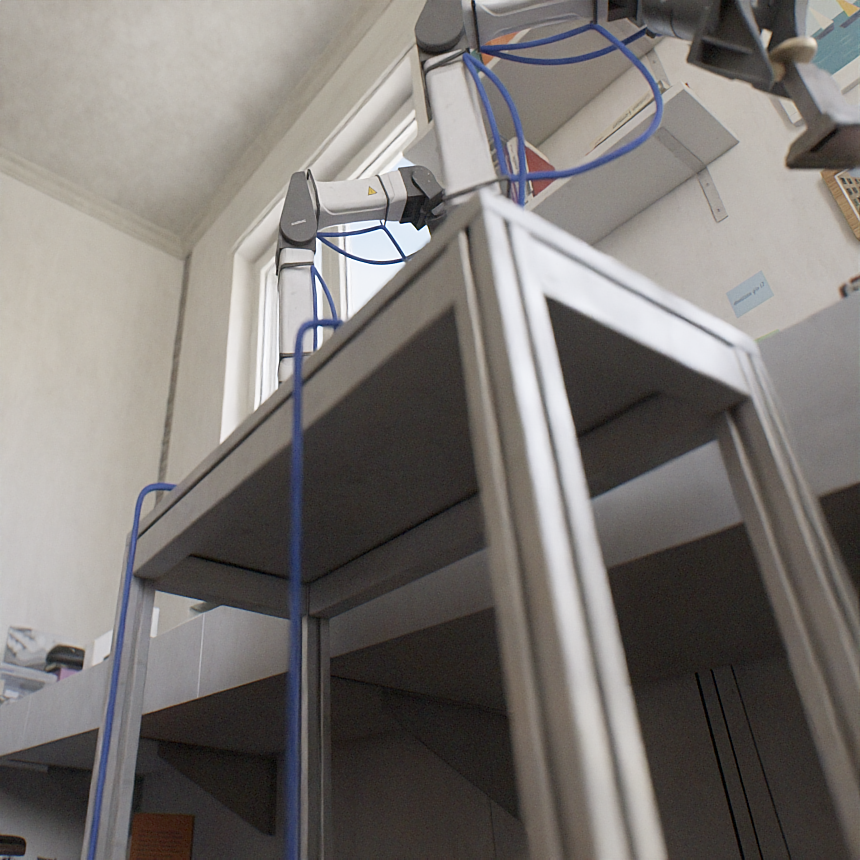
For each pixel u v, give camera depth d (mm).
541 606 313
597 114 1773
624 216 1573
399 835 1553
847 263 1163
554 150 1864
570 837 268
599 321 450
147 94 3517
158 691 1382
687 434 554
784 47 609
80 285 3780
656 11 771
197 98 3522
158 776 2531
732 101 1453
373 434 660
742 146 1401
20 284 3571
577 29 846
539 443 353
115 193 4030
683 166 1460
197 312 3781
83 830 2641
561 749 283
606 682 299
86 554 3139
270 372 3348
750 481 494
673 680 1181
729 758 1071
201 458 3126
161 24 3228
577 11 839
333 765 1803
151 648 1472
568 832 276
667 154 1438
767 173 1337
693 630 928
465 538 737
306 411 576
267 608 943
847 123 553
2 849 1637
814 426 566
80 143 3768
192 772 1867
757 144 1374
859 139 592
